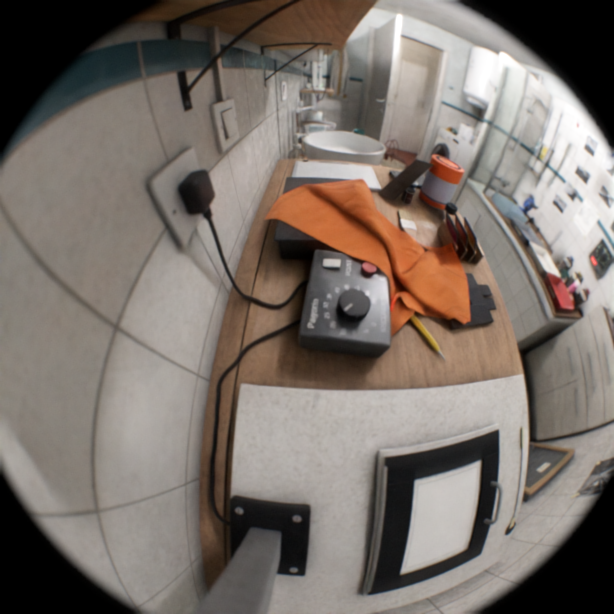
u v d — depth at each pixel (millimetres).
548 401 715
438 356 301
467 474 176
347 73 1253
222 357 301
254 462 211
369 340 257
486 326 325
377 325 267
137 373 138
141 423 132
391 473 188
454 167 386
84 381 80
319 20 80
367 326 267
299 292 356
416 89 1791
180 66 79
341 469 208
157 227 153
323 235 342
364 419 238
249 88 251
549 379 758
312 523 171
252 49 185
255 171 411
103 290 101
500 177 1180
